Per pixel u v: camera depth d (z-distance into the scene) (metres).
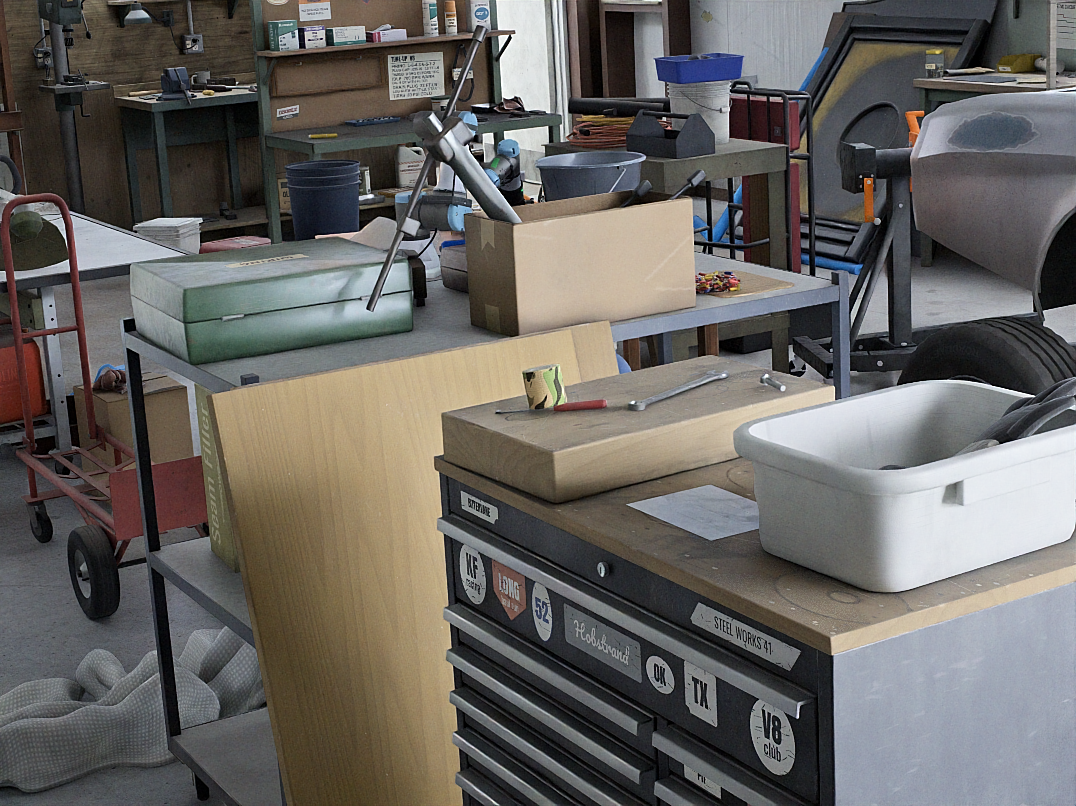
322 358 3.366
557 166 5.200
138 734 4.175
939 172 5.231
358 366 3.225
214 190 10.999
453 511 2.573
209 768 3.741
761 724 2.009
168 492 4.935
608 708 2.246
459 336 3.480
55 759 4.094
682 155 6.728
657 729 2.203
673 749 2.133
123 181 10.714
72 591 5.274
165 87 10.131
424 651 3.204
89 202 10.637
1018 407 2.127
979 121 5.089
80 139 10.545
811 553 2.046
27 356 6.221
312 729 3.098
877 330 7.877
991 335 4.795
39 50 10.272
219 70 10.877
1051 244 4.929
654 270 3.546
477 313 3.538
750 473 2.422
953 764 1.998
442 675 3.216
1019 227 4.973
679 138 6.707
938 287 8.664
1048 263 4.977
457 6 8.702
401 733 3.171
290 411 3.128
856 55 9.871
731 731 2.062
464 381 3.283
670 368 2.707
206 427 3.663
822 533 2.022
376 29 8.408
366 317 3.487
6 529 5.868
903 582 1.973
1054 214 4.849
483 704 2.577
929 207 5.303
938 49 8.921
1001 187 5.011
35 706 4.233
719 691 2.069
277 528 3.100
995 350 4.771
